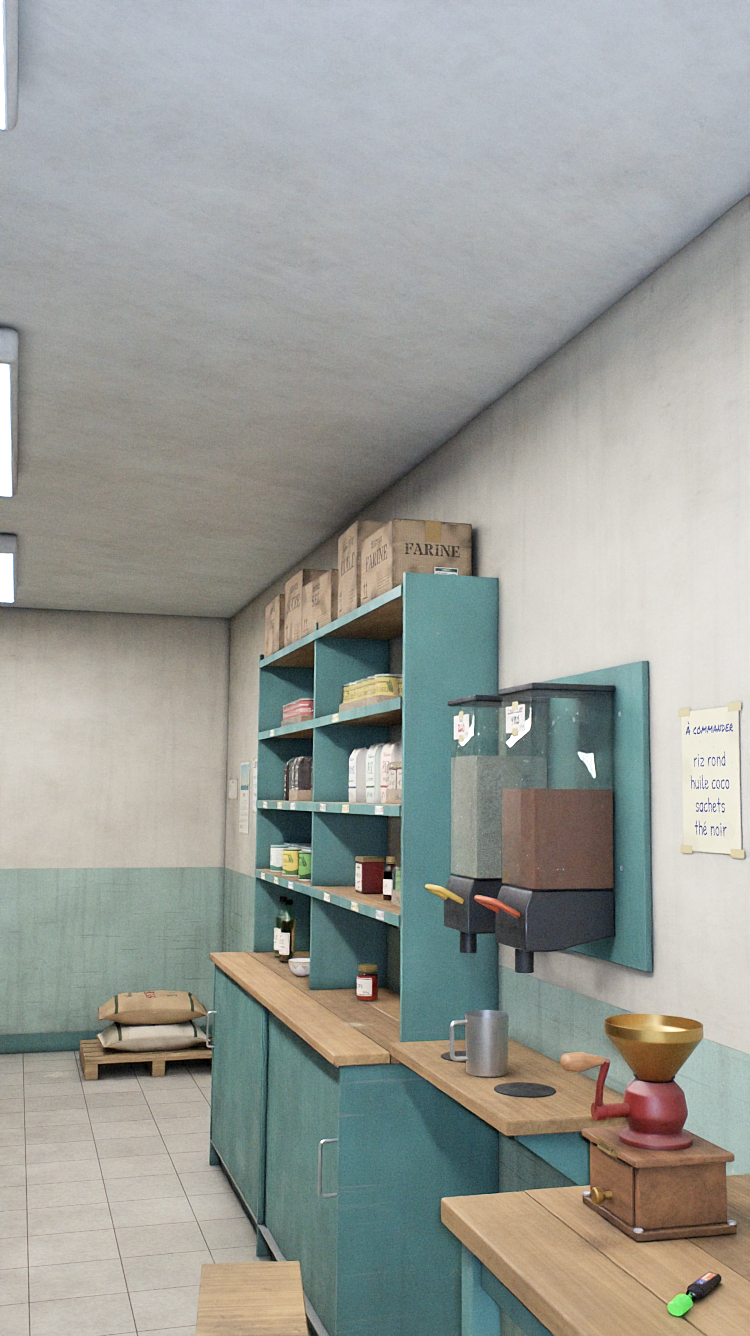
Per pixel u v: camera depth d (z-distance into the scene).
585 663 3.010
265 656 5.528
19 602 7.629
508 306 2.961
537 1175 3.167
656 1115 1.964
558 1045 3.074
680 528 2.599
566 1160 2.563
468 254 2.682
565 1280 1.736
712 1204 1.933
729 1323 1.604
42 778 7.775
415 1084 3.370
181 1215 4.688
